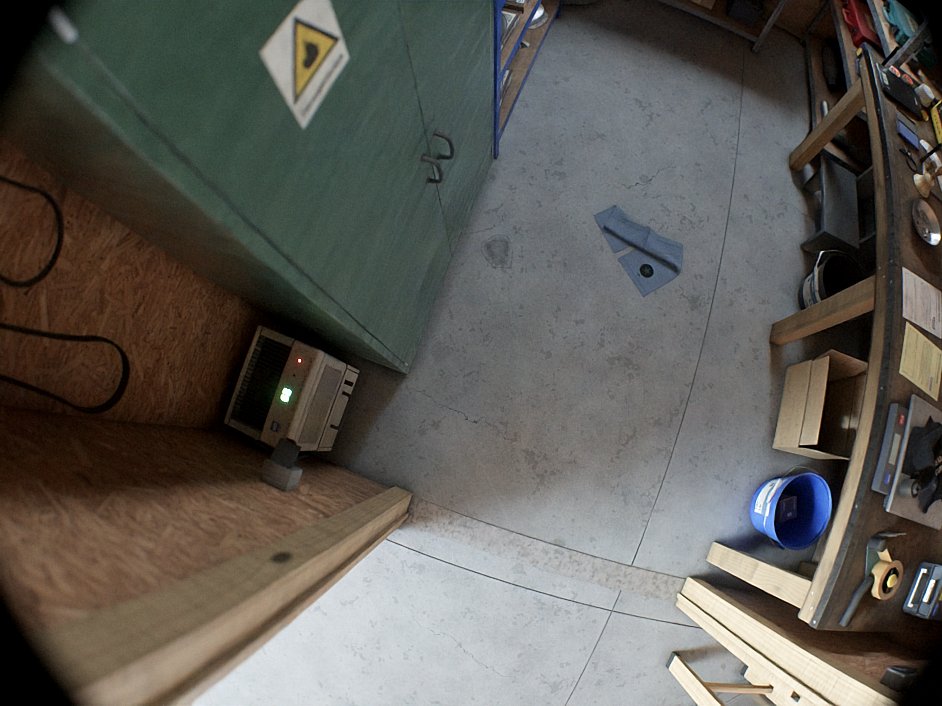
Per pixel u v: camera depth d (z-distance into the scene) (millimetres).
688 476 1740
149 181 402
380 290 1152
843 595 843
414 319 1595
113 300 809
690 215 1929
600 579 1674
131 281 851
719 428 1770
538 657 1621
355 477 1670
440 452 1773
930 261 995
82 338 674
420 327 1724
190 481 813
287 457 1107
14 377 559
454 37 945
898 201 1028
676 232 1915
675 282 1876
